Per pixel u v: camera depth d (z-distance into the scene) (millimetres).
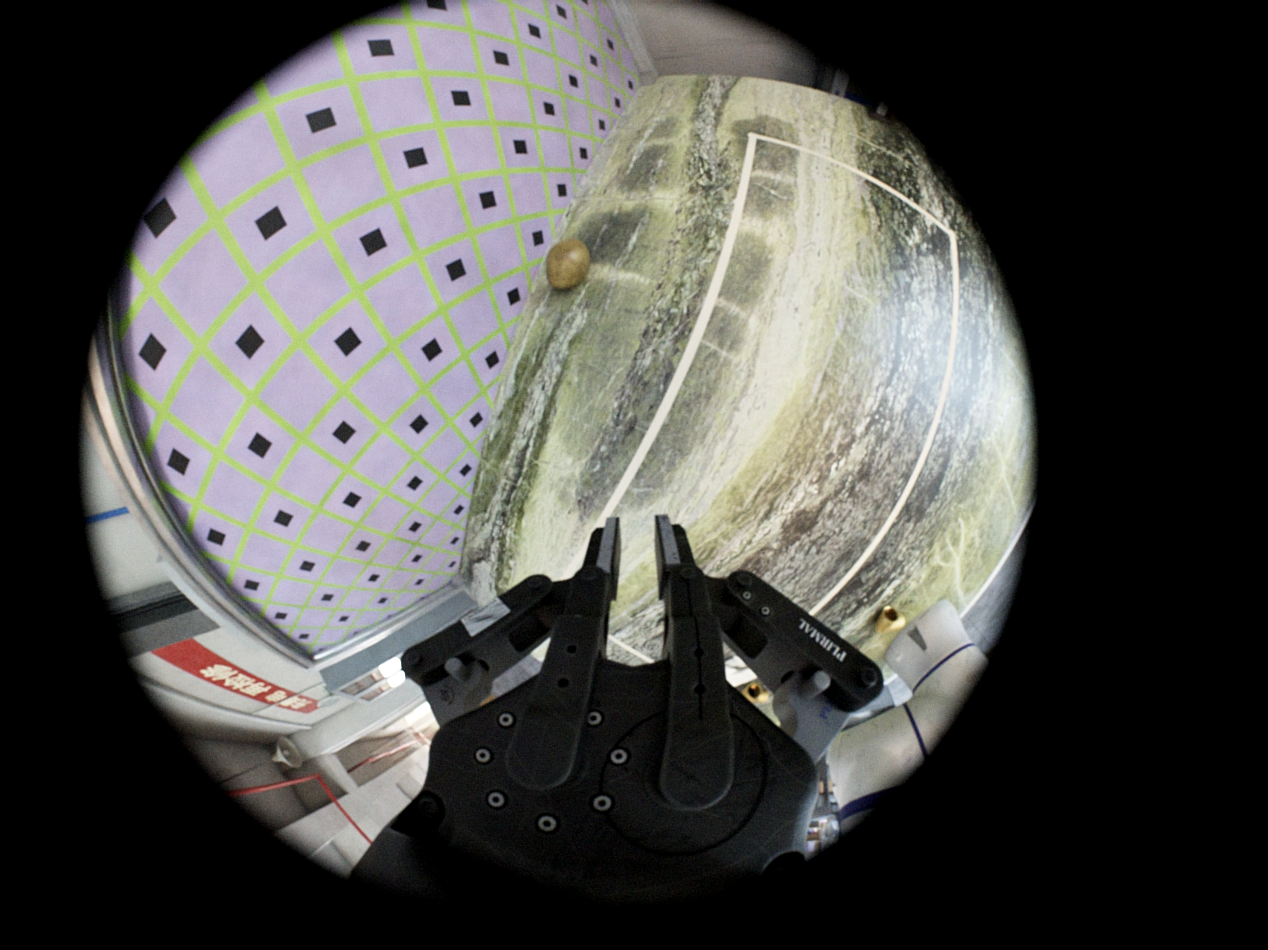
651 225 241
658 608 343
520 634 69
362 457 286
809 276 136
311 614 246
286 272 83
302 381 163
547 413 407
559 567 453
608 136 195
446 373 349
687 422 286
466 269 265
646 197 225
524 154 169
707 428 272
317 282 121
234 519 105
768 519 234
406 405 316
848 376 139
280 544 181
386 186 103
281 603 178
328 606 288
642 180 214
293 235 64
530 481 455
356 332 197
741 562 259
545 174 219
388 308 214
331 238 102
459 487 524
